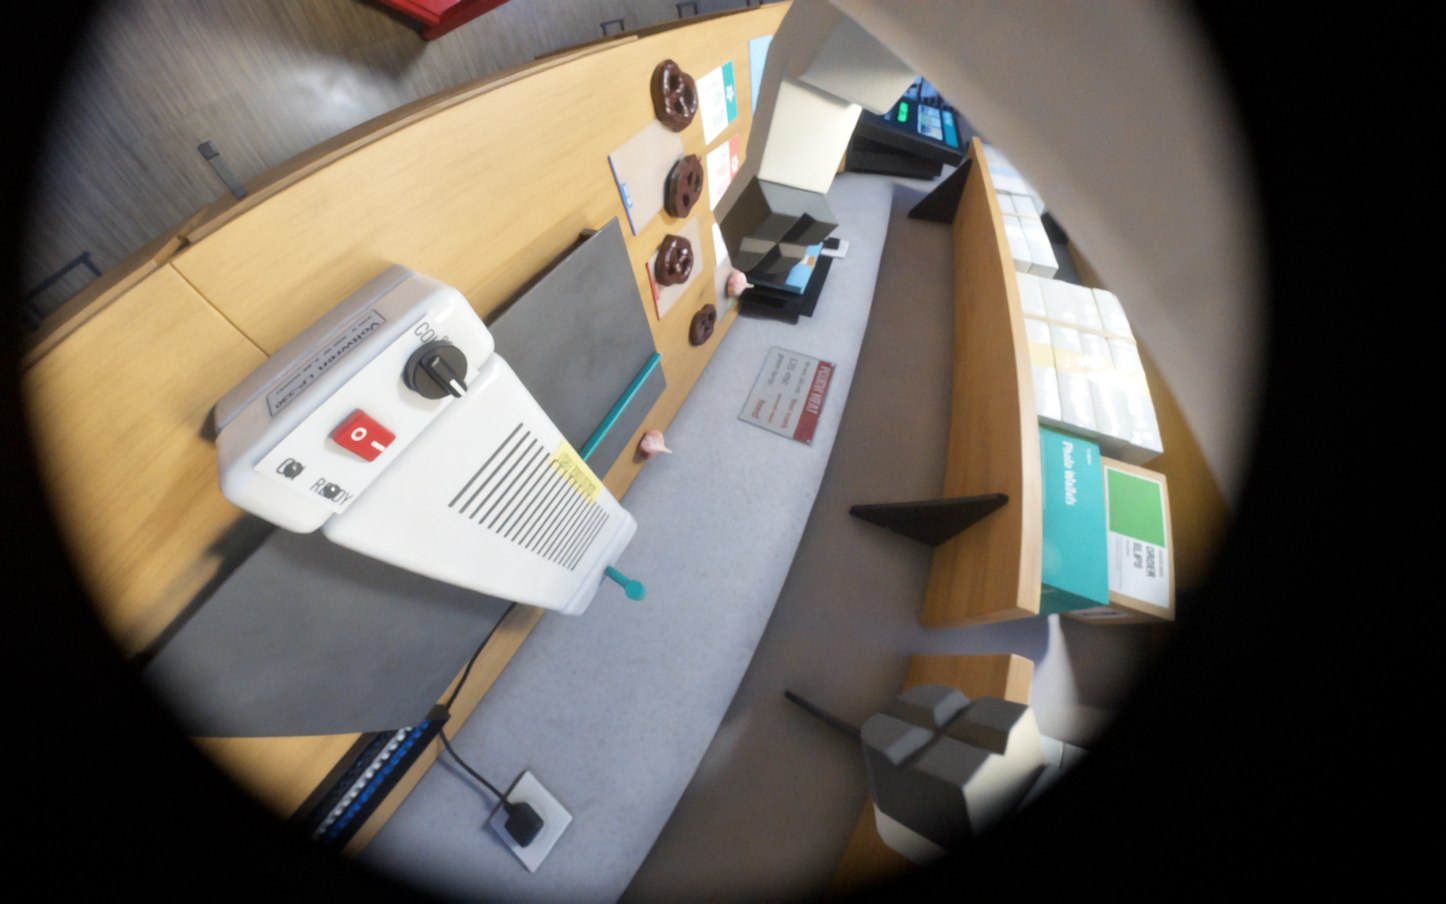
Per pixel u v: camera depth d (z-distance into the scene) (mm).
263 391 150
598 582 399
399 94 870
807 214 63
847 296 858
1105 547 248
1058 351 398
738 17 545
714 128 564
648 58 393
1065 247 813
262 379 155
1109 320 400
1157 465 362
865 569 459
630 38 399
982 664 228
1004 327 455
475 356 195
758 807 284
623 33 873
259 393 149
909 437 586
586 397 382
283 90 653
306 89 691
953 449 522
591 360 374
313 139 736
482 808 303
